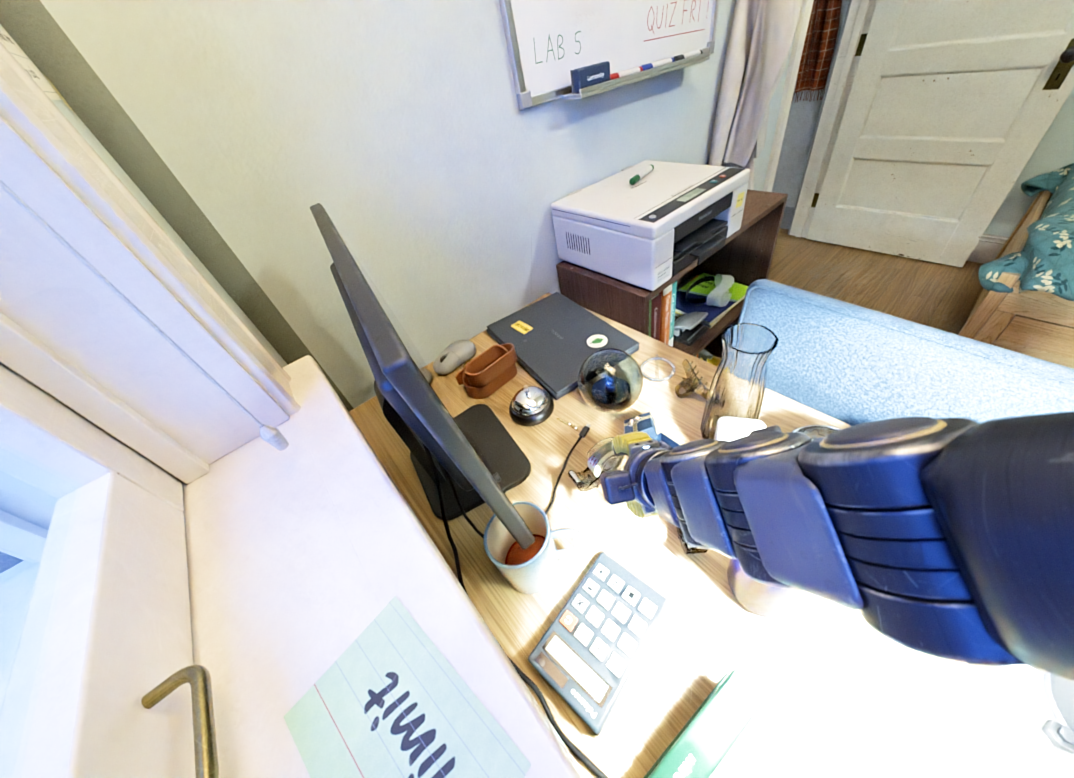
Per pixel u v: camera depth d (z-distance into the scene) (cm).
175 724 20.3
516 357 79.0
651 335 109.3
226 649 24.4
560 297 98.0
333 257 37.7
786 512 12.6
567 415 70.0
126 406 31.0
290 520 31.0
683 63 98.3
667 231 79.4
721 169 95.2
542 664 40.7
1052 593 6.8
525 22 73.7
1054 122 166.1
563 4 77.3
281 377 43.9
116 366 29.9
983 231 190.2
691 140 125.9
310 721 20.9
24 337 25.6
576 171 98.5
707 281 146.9
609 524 53.4
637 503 34.4
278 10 51.9
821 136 220.7
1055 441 7.4
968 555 8.0
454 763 18.8
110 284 23.1
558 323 89.1
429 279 83.3
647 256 80.8
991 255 201.2
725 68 118.3
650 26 94.3
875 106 195.5
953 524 8.3
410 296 82.0
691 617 43.7
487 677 21.2
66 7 41.3
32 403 25.8
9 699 17.7
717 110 125.1
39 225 24.7
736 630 42.2
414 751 19.4
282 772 19.6
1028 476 7.4
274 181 59.0
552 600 47.2
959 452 8.7
